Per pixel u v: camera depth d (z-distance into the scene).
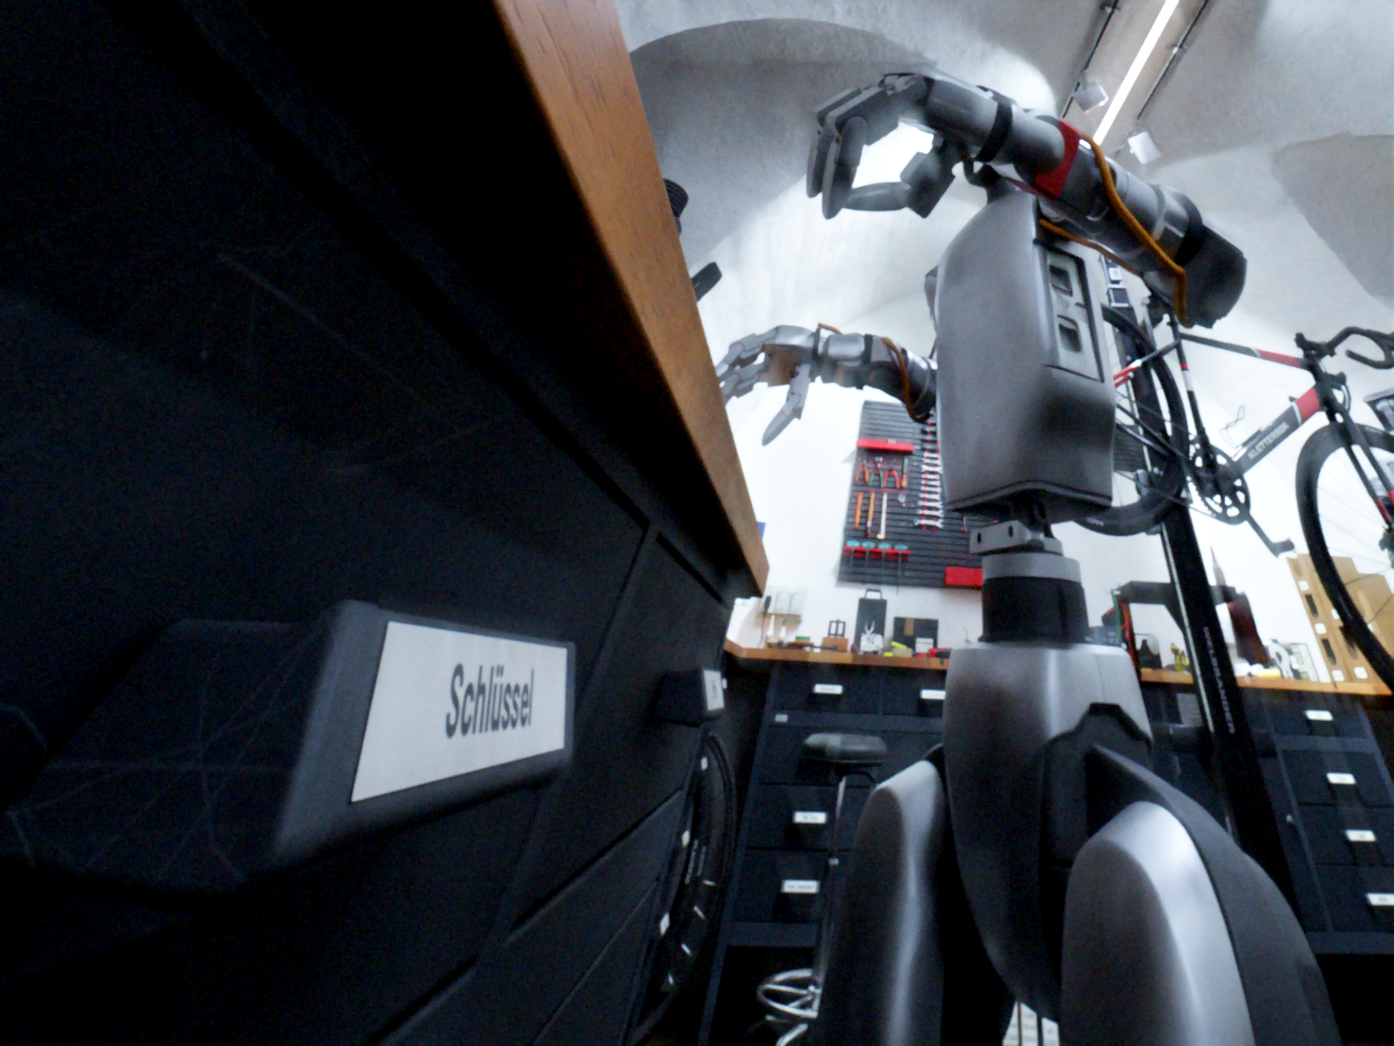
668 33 1.423
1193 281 0.358
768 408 3.551
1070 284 0.523
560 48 0.104
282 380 0.089
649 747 0.355
